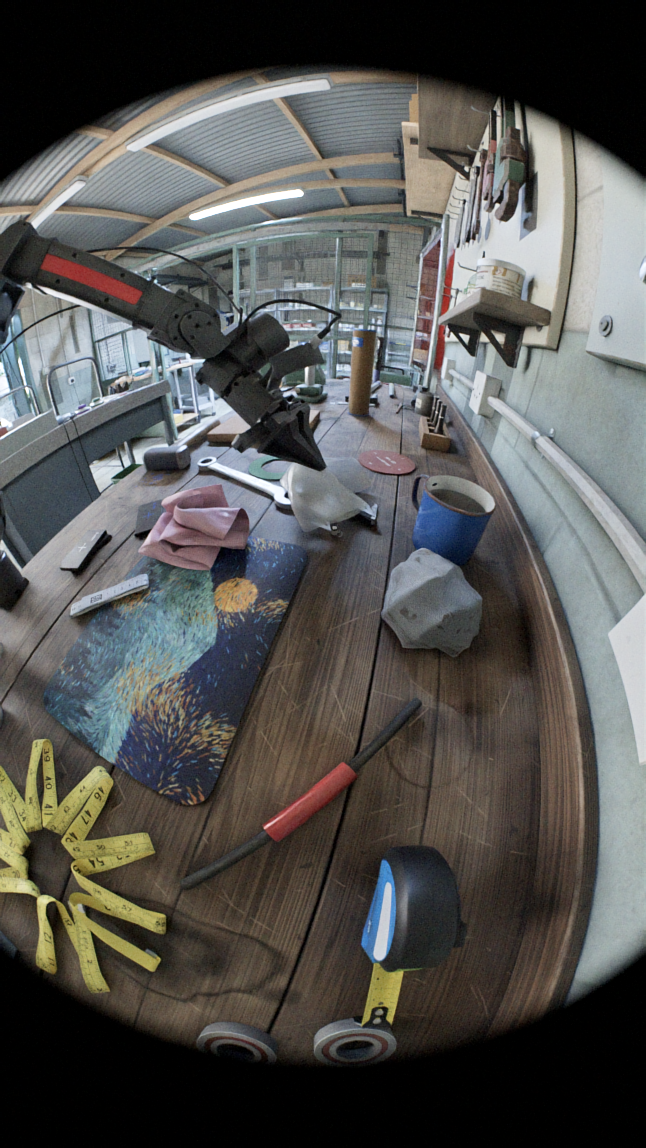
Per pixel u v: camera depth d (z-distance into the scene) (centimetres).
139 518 36.9
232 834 13.4
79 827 10.6
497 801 14.6
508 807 14.1
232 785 16.0
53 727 16.0
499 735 18.5
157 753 16.6
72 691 18.7
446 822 14.1
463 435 63.4
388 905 7.4
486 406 46.6
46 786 12.0
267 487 42.2
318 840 13.6
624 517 13.8
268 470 48.4
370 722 20.0
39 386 181.2
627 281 6.7
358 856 12.8
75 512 113.3
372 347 61.8
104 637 23.2
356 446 57.8
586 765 11.6
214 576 29.9
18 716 15.5
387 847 13.1
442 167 42.2
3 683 17.2
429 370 115.6
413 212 96.7
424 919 5.7
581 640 18.2
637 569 11.6
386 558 33.1
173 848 11.9
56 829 9.4
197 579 29.4
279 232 132.3
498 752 17.5
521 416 32.5
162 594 27.7
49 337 162.2
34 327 137.2
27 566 29.7
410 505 41.8
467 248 50.3
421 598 23.6
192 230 187.1
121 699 19.2
